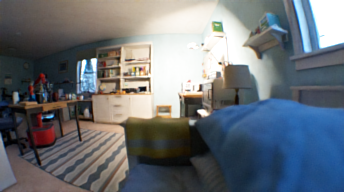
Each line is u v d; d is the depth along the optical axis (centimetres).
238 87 76.6
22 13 100.1
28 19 119.5
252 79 100.4
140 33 290.2
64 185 70.8
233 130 23.8
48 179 70.1
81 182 81.1
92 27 223.8
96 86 291.9
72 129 221.4
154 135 47.4
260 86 88.2
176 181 36.1
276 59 65.1
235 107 37.7
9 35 133.2
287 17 45.0
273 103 24.0
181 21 232.5
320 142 8.7
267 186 9.2
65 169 92.4
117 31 265.4
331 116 11.0
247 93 110.5
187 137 46.4
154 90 309.7
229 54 148.0
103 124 280.9
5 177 41.0
